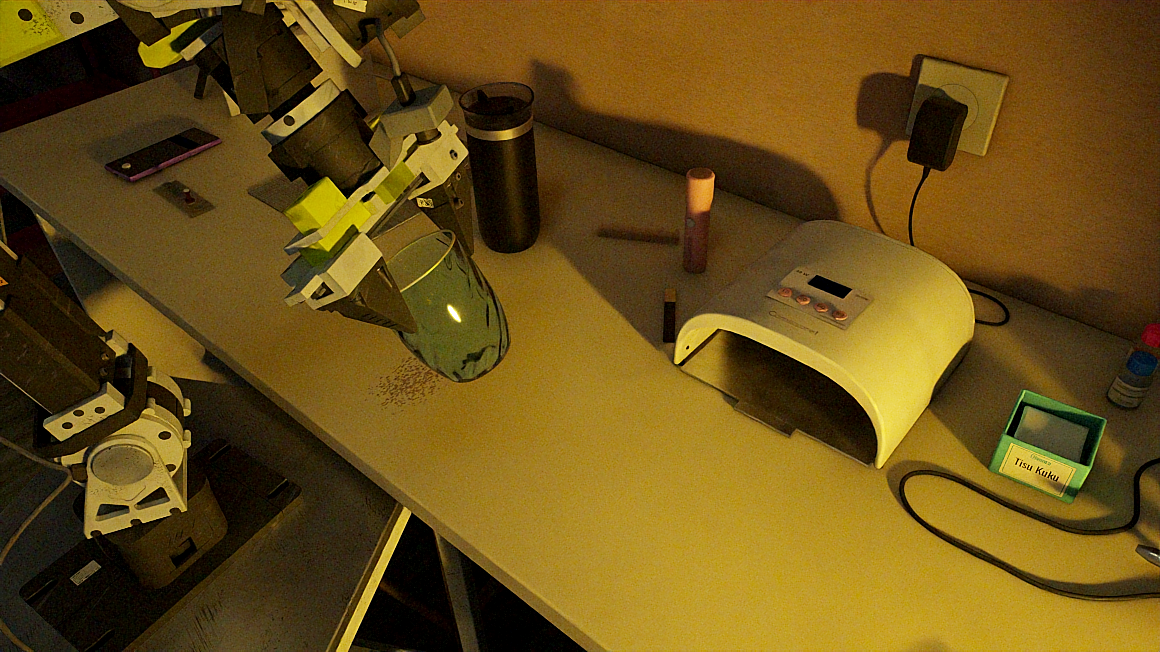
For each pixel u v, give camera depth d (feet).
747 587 2.090
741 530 2.223
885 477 2.343
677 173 3.712
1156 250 2.564
